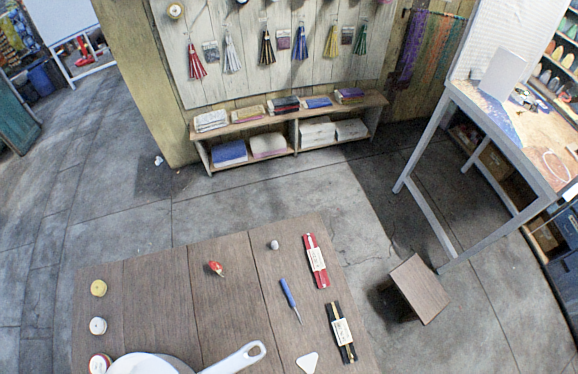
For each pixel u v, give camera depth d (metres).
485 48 0.749
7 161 2.098
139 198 1.646
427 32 1.323
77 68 3.726
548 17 0.592
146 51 1.027
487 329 1.022
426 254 1.340
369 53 1.387
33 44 2.287
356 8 1.108
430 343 1.036
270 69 1.335
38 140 2.268
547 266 1.101
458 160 1.798
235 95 1.418
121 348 0.391
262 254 0.521
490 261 1.266
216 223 1.514
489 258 1.279
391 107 1.893
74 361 0.358
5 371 0.790
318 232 0.549
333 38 1.217
